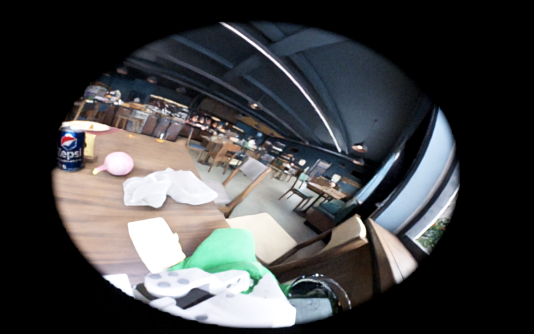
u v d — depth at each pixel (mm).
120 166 182
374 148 2950
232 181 2363
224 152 4499
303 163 8180
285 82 1951
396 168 955
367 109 1566
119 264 59
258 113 5300
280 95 2690
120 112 1776
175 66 2015
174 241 87
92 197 110
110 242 77
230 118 5843
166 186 208
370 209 1081
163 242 78
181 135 5243
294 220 1738
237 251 122
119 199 149
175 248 83
